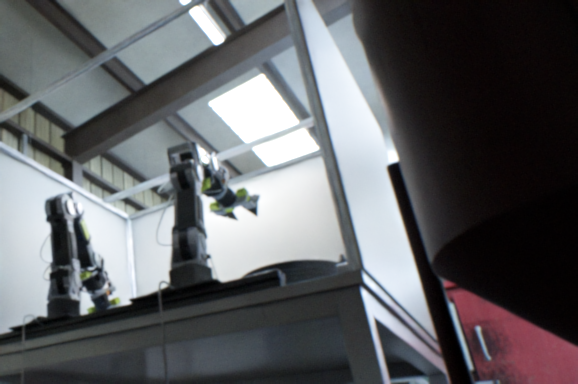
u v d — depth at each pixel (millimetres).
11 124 6450
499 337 3536
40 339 1434
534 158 493
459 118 565
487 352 3554
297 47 1181
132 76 6874
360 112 1631
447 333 700
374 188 1379
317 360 1650
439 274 661
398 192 793
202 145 8211
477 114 546
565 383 3264
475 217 541
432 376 1629
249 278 1105
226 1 5919
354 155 1257
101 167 8264
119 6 5897
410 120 640
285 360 1645
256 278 1095
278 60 6821
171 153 1491
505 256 537
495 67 536
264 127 8075
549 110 490
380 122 8170
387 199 1544
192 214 1390
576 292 506
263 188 2255
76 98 7195
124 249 2600
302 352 1531
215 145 8406
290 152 8734
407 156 657
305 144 8558
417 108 625
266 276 1082
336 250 1982
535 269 522
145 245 2579
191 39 6401
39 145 6980
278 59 6805
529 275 530
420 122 620
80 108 7384
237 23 6188
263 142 2086
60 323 1419
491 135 530
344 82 1519
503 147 518
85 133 7376
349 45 6674
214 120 7836
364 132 1563
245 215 2273
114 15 6002
